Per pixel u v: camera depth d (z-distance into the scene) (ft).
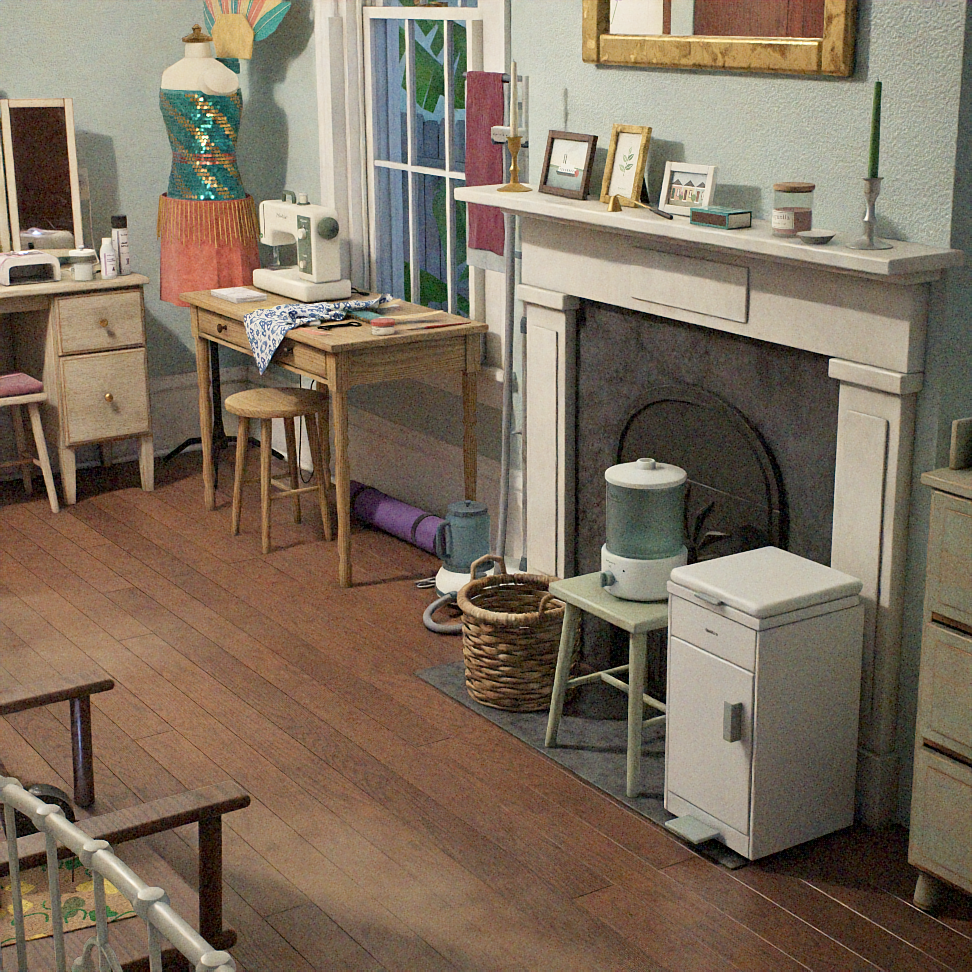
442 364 16.669
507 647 13.559
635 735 12.212
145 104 20.445
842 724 11.473
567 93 13.750
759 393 12.335
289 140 20.032
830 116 11.378
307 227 17.755
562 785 12.518
